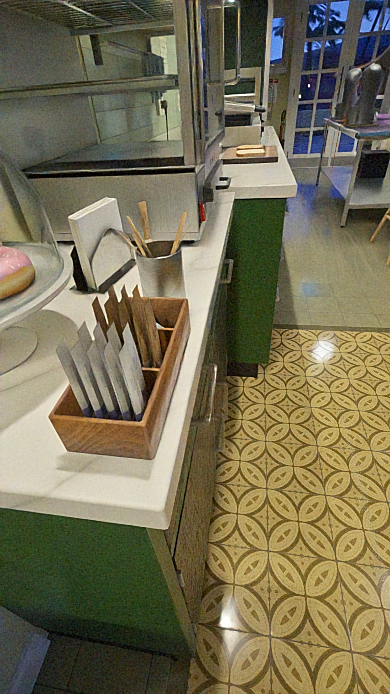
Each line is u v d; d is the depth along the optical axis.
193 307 0.476
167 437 0.297
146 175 0.592
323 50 4.713
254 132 1.683
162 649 0.738
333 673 0.790
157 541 0.352
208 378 0.770
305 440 1.312
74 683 0.803
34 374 0.378
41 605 0.617
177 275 0.443
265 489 1.161
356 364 1.648
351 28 4.530
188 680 0.795
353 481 1.166
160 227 0.650
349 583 0.929
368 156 3.721
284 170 1.227
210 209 0.732
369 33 4.538
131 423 0.250
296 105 5.147
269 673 0.796
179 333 0.357
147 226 0.594
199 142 0.548
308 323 1.959
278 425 1.378
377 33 4.527
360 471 1.194
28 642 0.789
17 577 0.499
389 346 1.744
